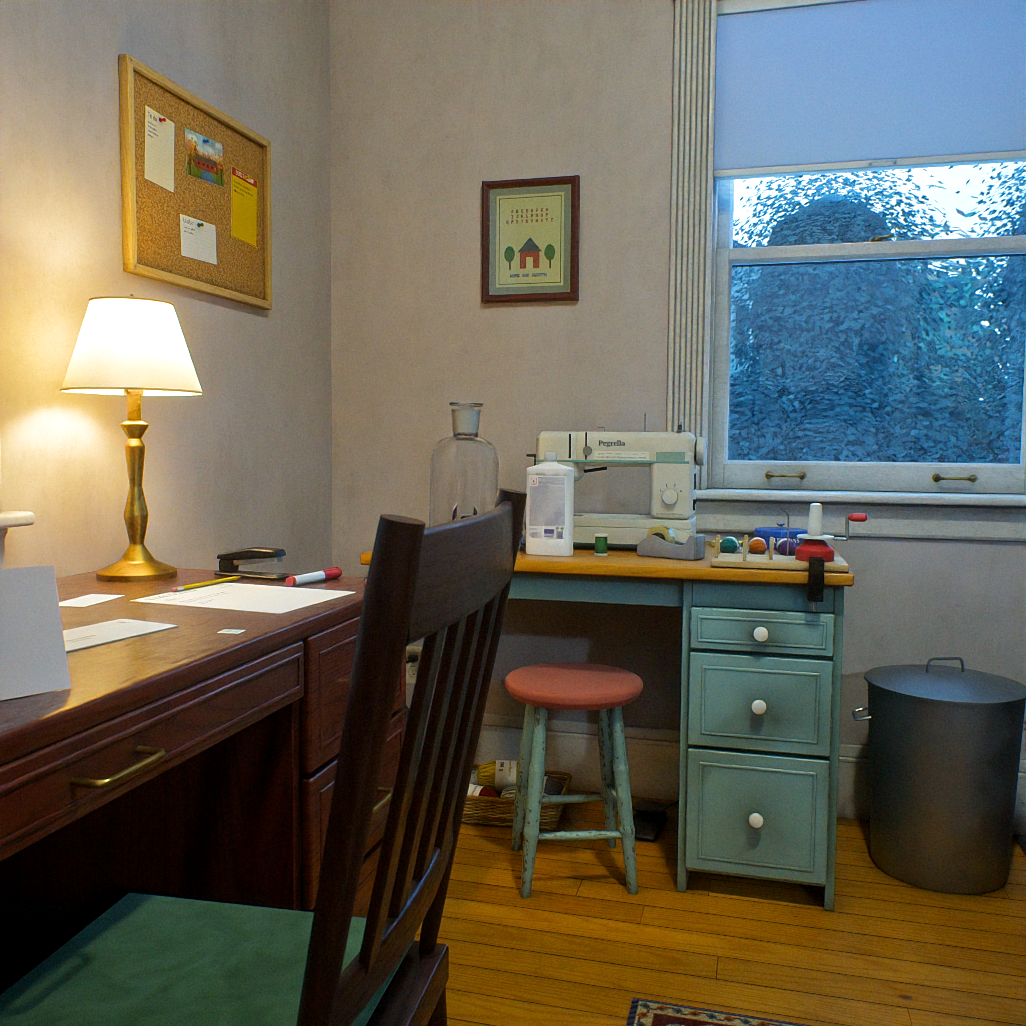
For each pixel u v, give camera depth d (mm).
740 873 2065
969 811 2089
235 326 2341
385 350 2814
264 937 1052
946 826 2102
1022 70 2345
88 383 1610
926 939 1922
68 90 1766
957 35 2377
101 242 1864
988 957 1856
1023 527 2384
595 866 2242
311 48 2688
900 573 2483
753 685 2031
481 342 2736
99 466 1874
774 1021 1636
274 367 2532
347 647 1473
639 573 2053
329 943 659
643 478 2641
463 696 888
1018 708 2099
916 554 2470
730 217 2659
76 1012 912
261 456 2478
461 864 2247
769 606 2030
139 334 1637
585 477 2683
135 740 976
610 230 2620
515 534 1021
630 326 2623
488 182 2676
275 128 2505
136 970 985
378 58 2761
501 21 2660
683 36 2516
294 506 2659
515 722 2772
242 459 2388
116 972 981
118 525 1934
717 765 2060
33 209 1689
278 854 1365
